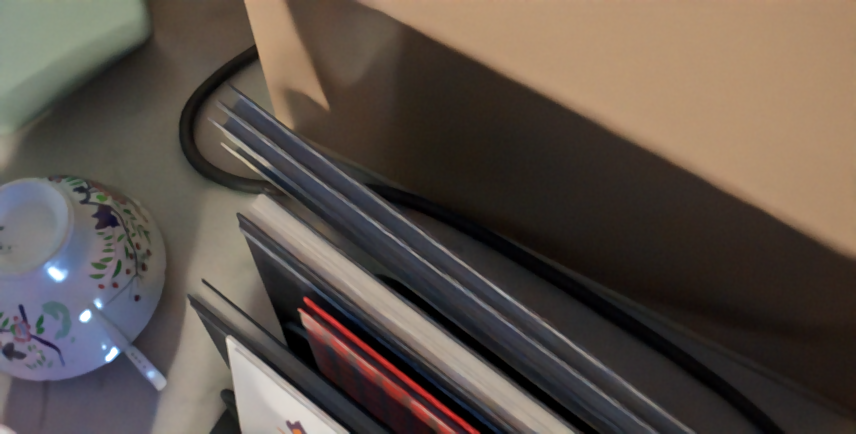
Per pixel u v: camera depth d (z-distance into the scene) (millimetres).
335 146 564
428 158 521
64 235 497
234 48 599
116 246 517
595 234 499
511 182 499
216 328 450
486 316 370
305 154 388
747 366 524
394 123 509
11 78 528
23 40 514
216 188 568
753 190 404
